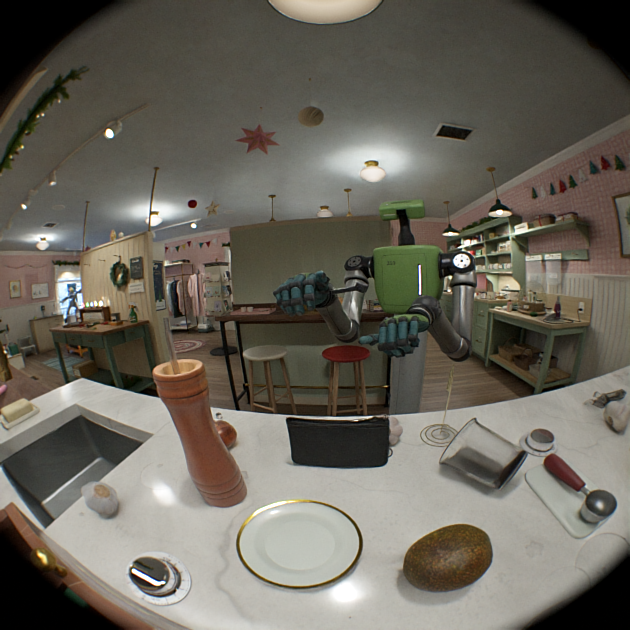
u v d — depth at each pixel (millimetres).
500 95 791
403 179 2754
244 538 144
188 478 236
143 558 78
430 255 833
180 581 72
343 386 1897
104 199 2095
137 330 1891
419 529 156
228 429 322
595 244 1172
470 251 3528
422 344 972
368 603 71
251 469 275
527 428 283
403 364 996
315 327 1920
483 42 367
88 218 2486
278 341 1969
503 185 2377
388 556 127
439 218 4676
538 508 124
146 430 332
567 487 125
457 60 595
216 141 1614
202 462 187
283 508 194
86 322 1846
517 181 2082
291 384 2025
